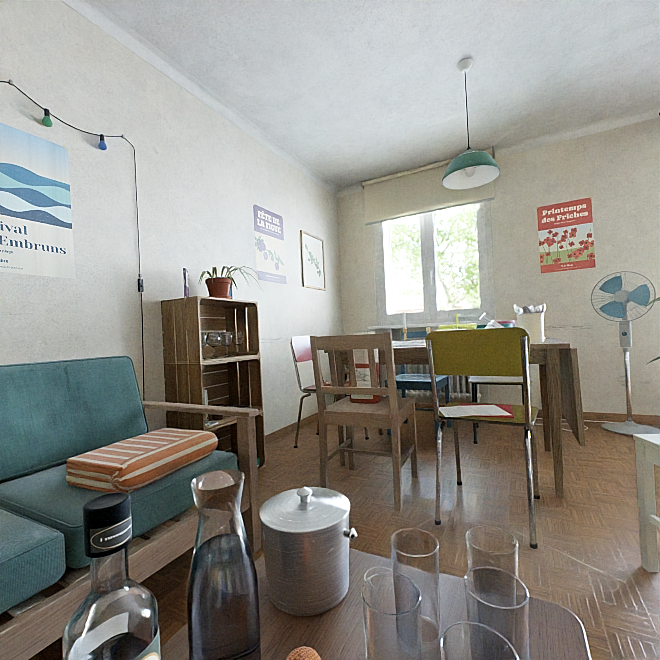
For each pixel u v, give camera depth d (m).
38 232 1.502
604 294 2.754
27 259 1.462
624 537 1.371
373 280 3.924
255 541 1.385
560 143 3.091
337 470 2.177
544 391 2.331
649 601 1.054
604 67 2.304
